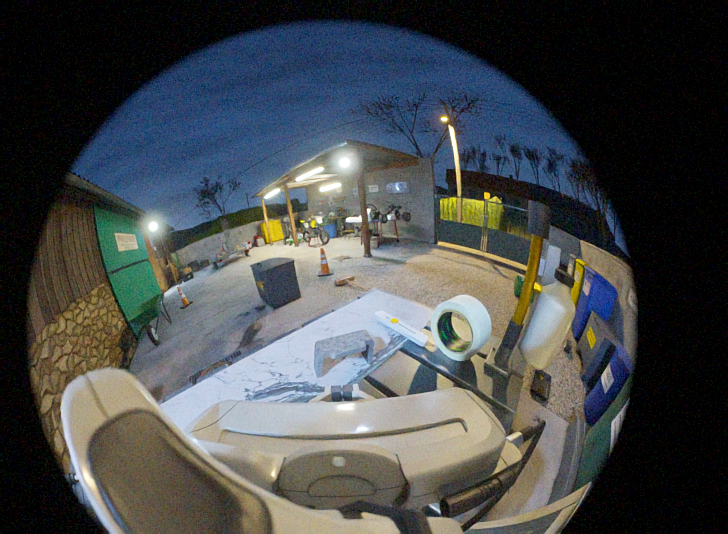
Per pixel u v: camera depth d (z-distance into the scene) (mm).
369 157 3619
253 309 2437
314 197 7407
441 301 1982
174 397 306
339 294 2433
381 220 3911
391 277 2723
